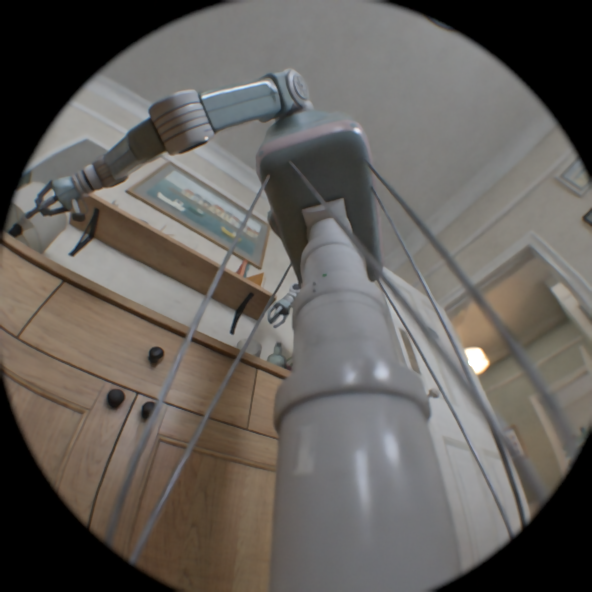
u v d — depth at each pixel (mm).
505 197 2173
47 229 752
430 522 169
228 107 473
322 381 247
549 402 117
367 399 233
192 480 479
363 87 1995
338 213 577
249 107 506
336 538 162
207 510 461
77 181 547
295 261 691
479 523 857
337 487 186
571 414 5422
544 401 120
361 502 175
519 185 2089
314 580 149
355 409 226
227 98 467
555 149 1864
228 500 495
